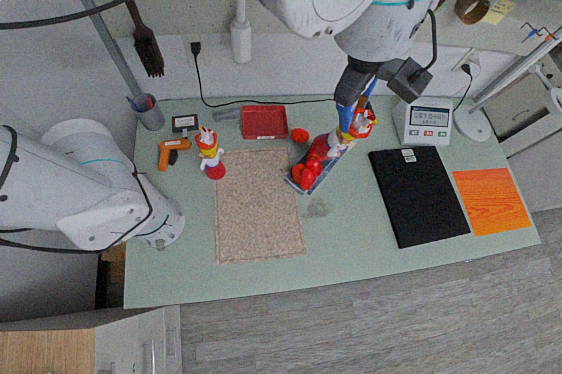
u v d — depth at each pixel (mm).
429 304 1518
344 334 1409
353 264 740
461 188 881
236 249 717
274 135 840
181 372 1187
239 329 1363
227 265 702
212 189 778
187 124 836
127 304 635
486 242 814
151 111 742
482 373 1386
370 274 734
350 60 307
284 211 774
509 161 1910
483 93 1010
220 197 768
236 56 654
